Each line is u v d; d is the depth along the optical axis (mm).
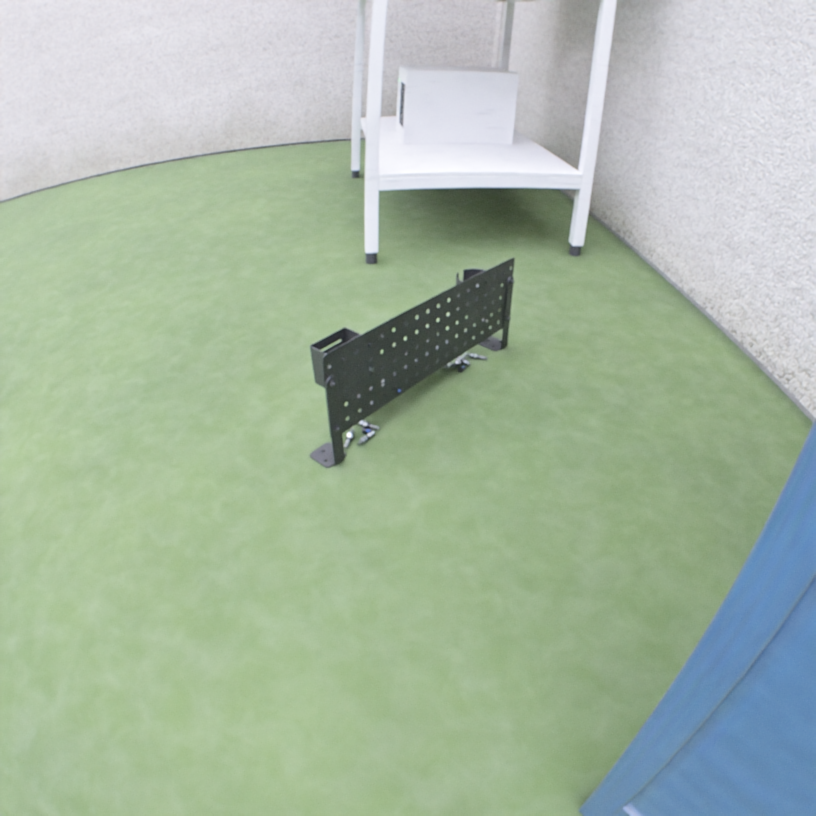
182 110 2318
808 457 209
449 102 1579
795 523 223
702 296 1410
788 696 255
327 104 2565
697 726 313
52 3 1632
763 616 250
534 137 2341
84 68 1952
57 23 1720
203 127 2414
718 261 1325
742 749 293
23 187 2159
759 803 294
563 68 1967
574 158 2004
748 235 1203
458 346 1045
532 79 2270
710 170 1289
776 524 231
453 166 1424
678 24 1262
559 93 2037
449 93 1561
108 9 1815
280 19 2212
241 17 2136
